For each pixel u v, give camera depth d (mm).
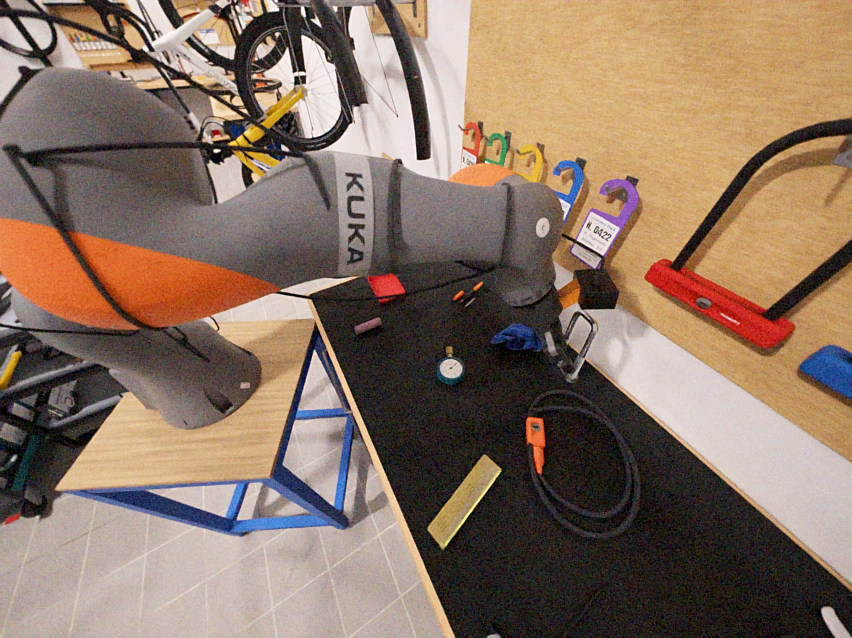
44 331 410
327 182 265
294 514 1242
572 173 577
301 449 1427
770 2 311
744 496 516
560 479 535
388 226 285
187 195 255
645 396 636
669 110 415
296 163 273
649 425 603
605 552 462
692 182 423
